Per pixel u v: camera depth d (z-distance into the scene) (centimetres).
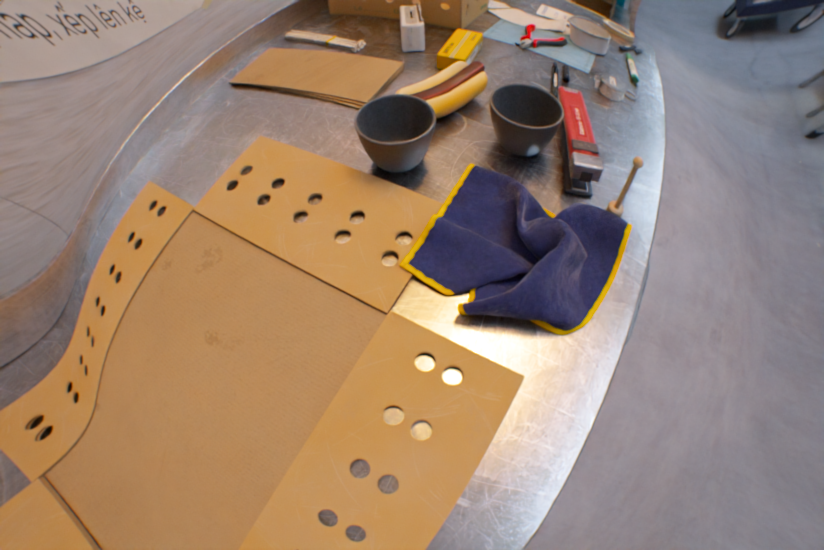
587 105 58.0
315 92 59.2
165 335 42.2
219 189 51.0
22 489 32.3
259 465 35.9
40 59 36.2
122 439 35.3
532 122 53.3
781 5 264.3
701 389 118.1
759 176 173.5
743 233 149.5
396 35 68.4
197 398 38.9
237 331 42.3
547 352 40.8
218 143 56.6
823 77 230.7
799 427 103.3
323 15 76.1
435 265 44.7
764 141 193.1
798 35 272.5
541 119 52.1
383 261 46.0
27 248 41.4
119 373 39.8
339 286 43.9
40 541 29.3
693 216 152.8
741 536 88.5
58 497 31.1
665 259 143.2
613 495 105.6
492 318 42.6
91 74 39.4
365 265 44.9
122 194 54.3
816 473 96.8
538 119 52.4
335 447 36.5
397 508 33.7
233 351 41.3
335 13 75.5
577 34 64.8
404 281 43.9
